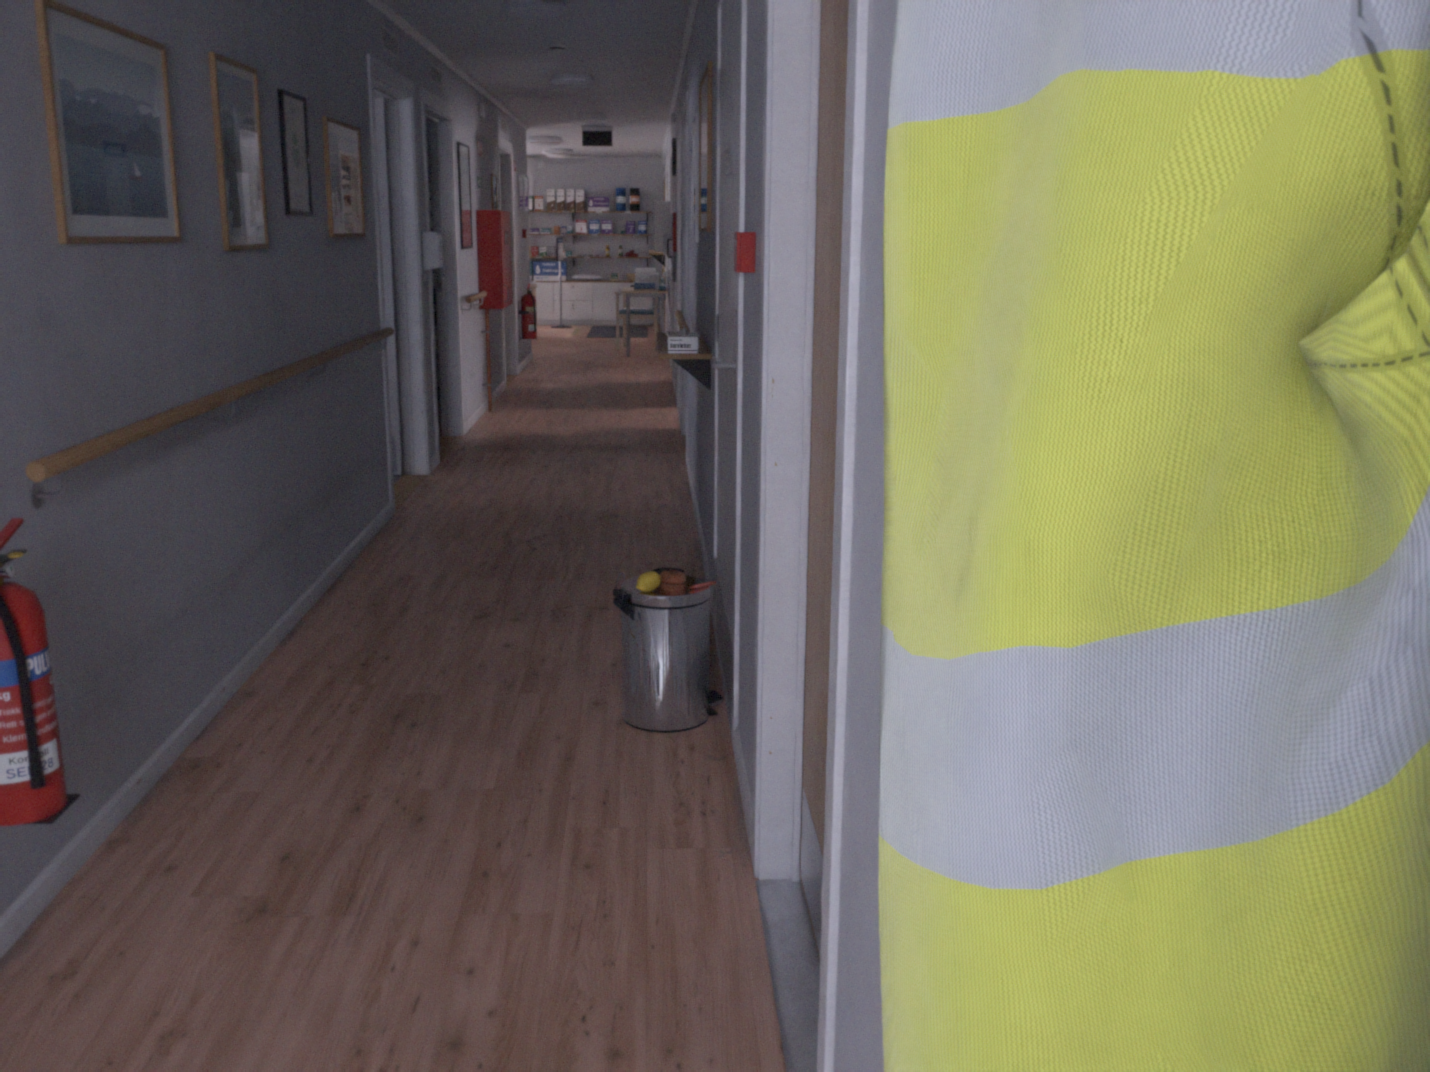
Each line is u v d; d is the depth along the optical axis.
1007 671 0.261
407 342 7.082
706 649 3.598
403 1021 2.261
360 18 5.624
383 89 6.348
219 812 3.064
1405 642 0.224
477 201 9.496
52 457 2.546
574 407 10.065
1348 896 0.237
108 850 2.871
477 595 4.895
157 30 3.282
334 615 4.630
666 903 2.666
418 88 7.053
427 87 7.343
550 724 3.627
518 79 9.053
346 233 5.279
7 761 2.259
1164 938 0.267
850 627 1.512
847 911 1.544
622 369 12.814
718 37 4.031
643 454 7.985
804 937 2.536
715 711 3.721
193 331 3.543
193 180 3.545
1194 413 0.249
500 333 10.949
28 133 2.593
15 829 2.529
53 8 2.670
